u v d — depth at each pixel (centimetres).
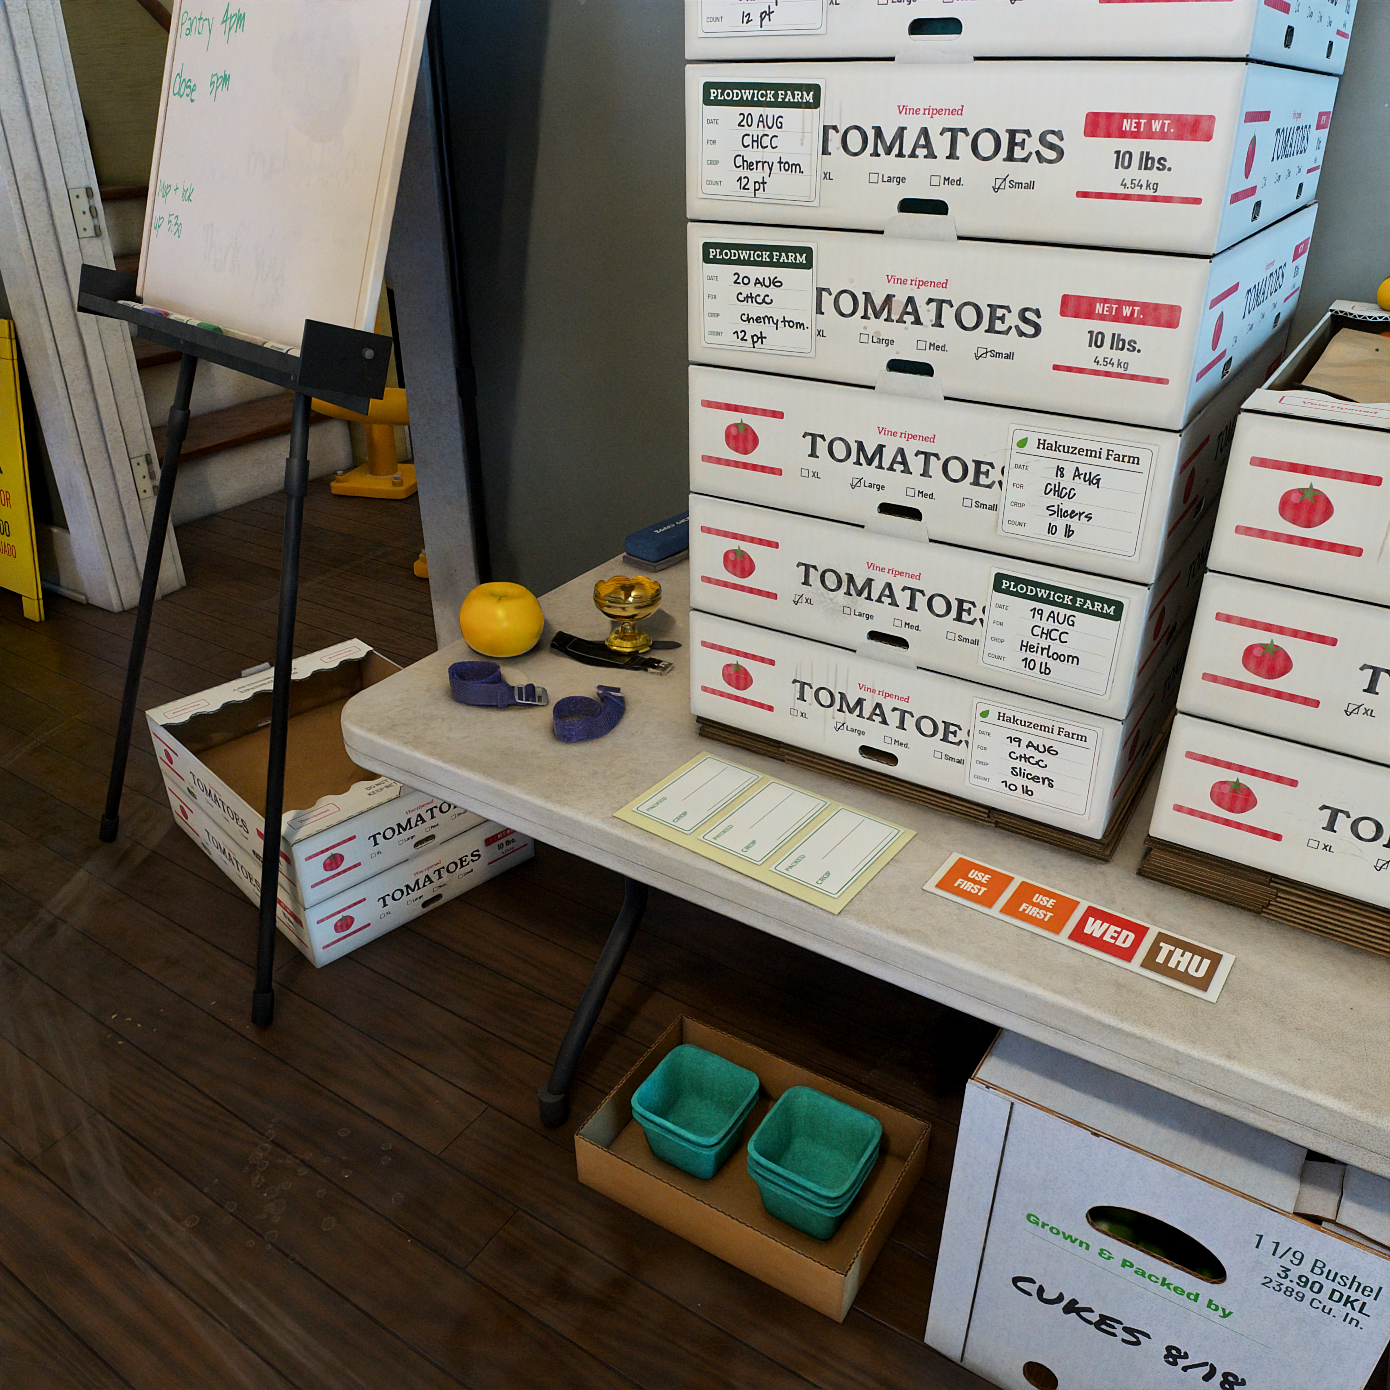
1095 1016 68.7
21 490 227.4
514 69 135.8
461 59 139.3
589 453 154.0
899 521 78.1
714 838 84.3
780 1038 132.7
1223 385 74.6
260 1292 104.1
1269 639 67.4
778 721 91.3
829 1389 96.1
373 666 182.1
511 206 144.3
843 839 84.1
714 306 79.1
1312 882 71.9
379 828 142.6
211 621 237.5
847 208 71.0
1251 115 60.4
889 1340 99.9
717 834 84.8
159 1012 136.4
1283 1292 74.7
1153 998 69.4
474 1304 103.2
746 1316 102.1
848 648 85.7
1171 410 65.4
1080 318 66.1
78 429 223.6
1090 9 59.2
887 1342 99.8
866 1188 113.7
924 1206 112.3
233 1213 111.6
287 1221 110.9
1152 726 87.8
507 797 91.5
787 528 83.4
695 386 82.6
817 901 77.9
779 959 144.8
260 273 124.1
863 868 81.0
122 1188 114.0
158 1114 122.6
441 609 181.2
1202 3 56.3
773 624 87.7
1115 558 70.9
